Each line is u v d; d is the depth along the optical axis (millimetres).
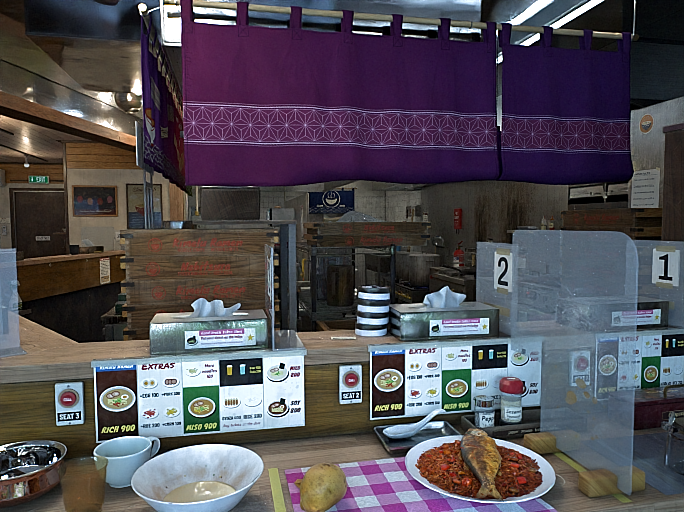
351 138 2095
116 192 7193
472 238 7088
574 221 3066
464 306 1353
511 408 1189
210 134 2009
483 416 1178
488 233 6649
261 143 2069
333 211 10677
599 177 2345
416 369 1223
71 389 1062
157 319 1168
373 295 1304
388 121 2145
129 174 7229
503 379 1205
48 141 7135
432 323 1256
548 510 868
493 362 1263
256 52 2025
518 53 2247
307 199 6400
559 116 2309
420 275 7765
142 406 1102
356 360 1194
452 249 7728
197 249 2120
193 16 1996
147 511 884
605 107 2354
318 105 2071
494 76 2229
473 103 2225
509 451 1050
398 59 2140
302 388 1171
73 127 4339
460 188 7424
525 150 2282
